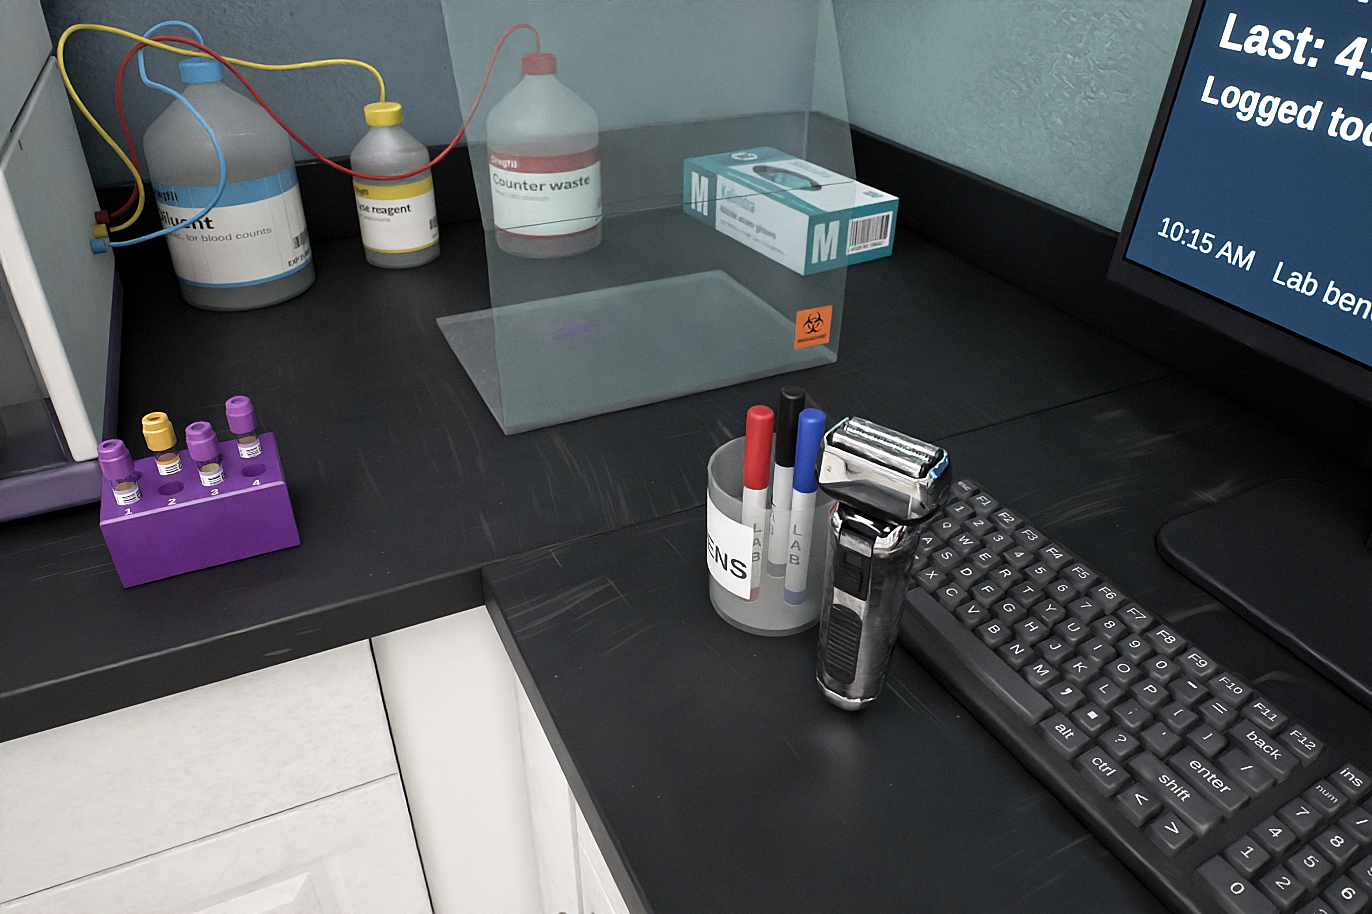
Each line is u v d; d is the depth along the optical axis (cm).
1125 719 46.5
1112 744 45.2
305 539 60.8
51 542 59.9
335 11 97.1
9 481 59.1
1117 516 64.7
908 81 109.4
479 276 98.5
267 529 58.6
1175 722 46.2
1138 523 64.0
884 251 105.2
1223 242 59.3
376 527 62.1
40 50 72.2
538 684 50.8
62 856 58.7
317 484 66.1
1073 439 73.2
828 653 47.3
